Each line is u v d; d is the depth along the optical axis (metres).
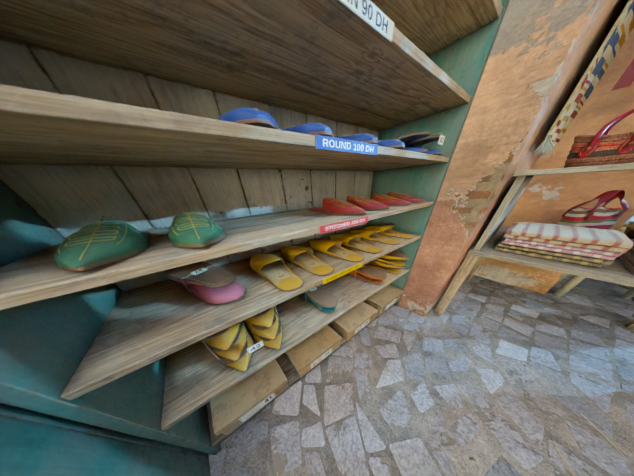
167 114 0.166
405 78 0.376
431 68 0.354
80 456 0.236
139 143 0.211
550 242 0.597
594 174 0.839
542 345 0.796
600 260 0.536
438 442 0.518
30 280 0.180
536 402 0.597
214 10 0.215
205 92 0.379
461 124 0.543
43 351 0.222
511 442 0.510
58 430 0.228
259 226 0.390
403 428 0.551
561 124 0.618
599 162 0.530
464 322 0.947
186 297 0.407
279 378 0.569
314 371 0.736
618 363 0.706
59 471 0.211
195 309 0.363
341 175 0.725
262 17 0.227
